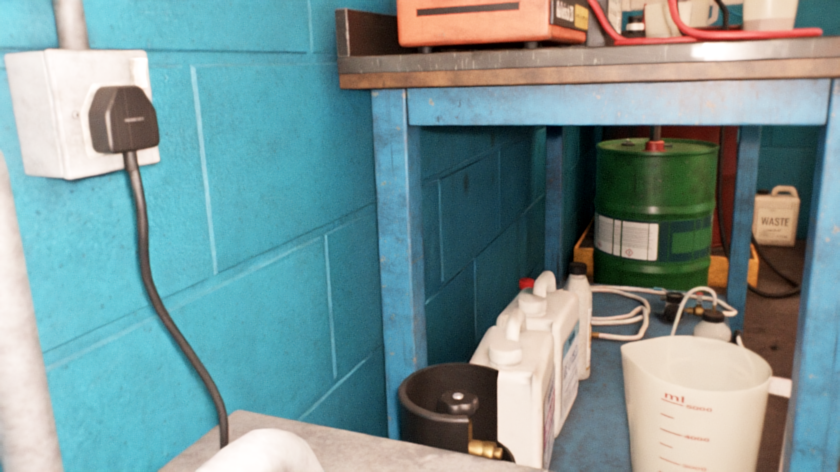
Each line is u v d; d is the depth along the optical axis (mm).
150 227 592
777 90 699
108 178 546
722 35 679
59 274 508
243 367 733
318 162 858
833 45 641
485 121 827
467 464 548
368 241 1008
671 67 700
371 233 1016
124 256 566
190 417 656
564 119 789
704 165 2094
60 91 446
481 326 1628
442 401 738
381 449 574
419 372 783
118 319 567
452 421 677
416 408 700
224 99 676
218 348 691
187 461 566
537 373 981
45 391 329
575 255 2781
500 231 1760
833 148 688
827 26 2965
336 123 896
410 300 923
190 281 644
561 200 2014
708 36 687
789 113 699
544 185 2270
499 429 1004
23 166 475
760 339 2099
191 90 635
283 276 797
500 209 1734
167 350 621
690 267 2159
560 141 1970
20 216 475
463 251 1456
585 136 3125
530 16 820
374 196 1019
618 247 2208
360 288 992
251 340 744
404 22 883
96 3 524
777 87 698
